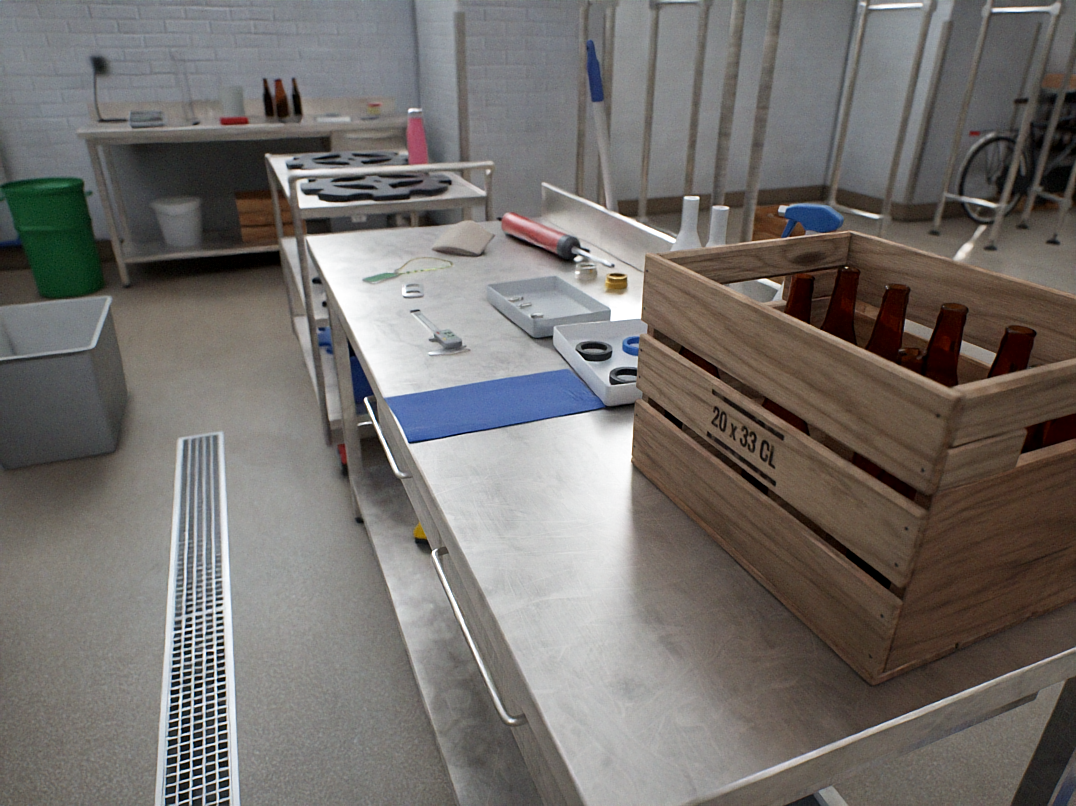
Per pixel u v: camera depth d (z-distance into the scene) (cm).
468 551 78.0
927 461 52.7
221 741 162.7
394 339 132.1
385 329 136.6
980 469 54.8
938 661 64.7
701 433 78.4
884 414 55.5
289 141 512.3
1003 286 75.3
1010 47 587.1
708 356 74.7
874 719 59.1
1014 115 618.6
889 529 57.0
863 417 57.4
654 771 54.8
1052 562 66.1
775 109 644.9
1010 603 66.1
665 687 61.9
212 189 507.0
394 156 302.6
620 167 613.3
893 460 55.5
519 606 70.6
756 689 61.8
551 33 451.0
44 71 446.3
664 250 159.8
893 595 58.9
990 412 52.2
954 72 576.9
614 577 74.4
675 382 81.2
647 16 568.7
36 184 434.1
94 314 304.1
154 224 502.8
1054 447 60.0
